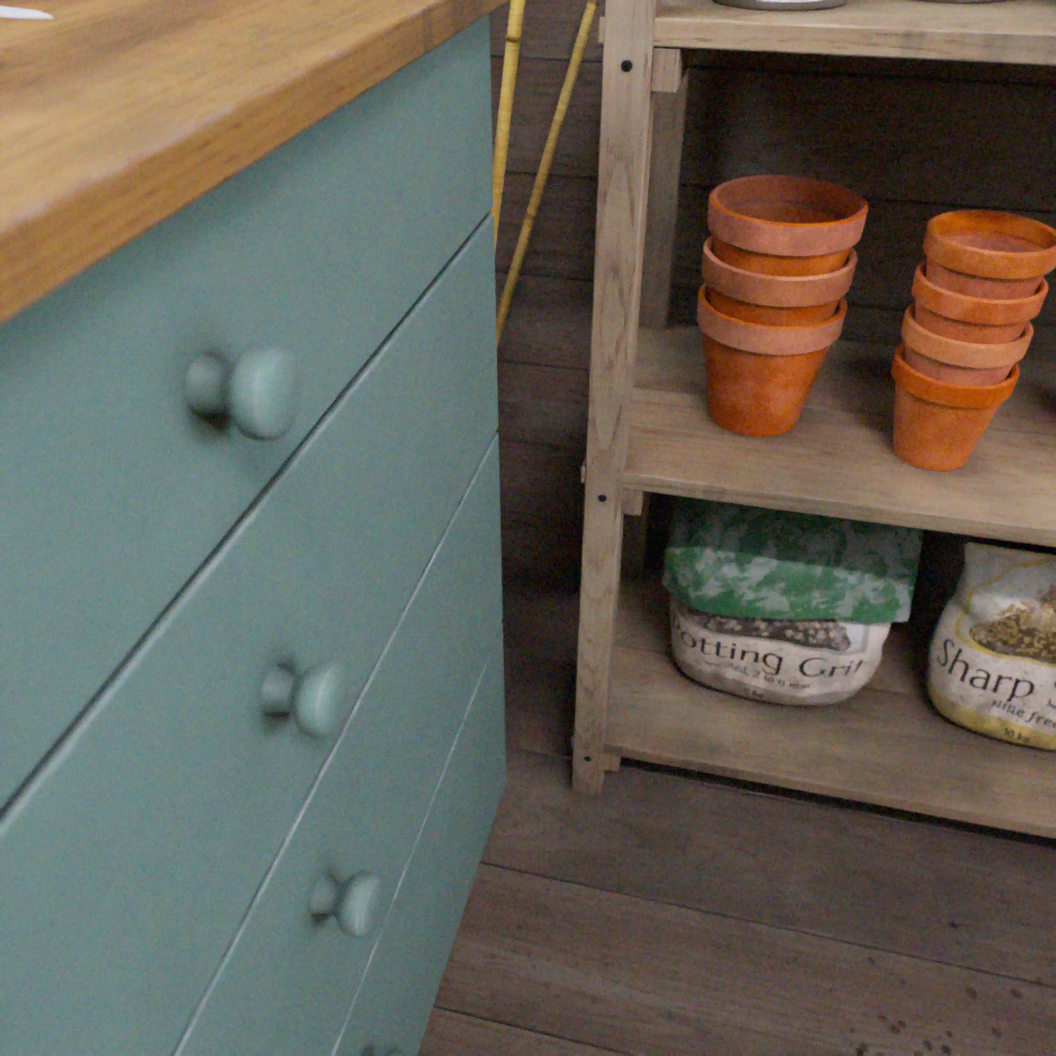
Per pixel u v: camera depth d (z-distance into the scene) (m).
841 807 1.120
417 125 0.513
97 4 0.468
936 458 0.846
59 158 0.267
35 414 0.264
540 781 1.150
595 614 0.962
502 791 1.047
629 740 1.077
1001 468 0.860
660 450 0.885
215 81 0.339
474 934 0.996
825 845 1.079
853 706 1.116
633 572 1.303
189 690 0.366
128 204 0.269
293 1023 0.525
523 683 1.278
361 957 0.630
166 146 0.283
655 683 1.146
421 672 0.671
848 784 1.028
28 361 0.258
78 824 0.310
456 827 0.851
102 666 0.310
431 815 0.757
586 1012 0.932
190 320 0.331
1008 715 1.037
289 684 0.429
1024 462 0.868
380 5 0.465
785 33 0.626
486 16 0.602
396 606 0.596
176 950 0.385
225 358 0.356
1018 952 0.979
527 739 1.202
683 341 1.063
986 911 1.015
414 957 0.769
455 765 0.813
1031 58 0.602
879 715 1.105
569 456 1.296
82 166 0.261
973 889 1.035
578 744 1.084
